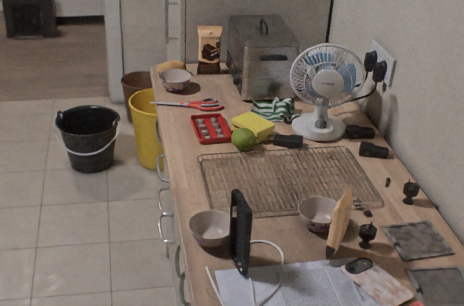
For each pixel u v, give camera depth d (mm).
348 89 1600
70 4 4662
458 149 1368
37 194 2898
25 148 3235
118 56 3534
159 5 3422
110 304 2329
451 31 1361
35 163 3119
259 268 1260
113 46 3494
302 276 1245
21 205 2820
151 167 3101
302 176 1526
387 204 1466
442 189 1450
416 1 1511
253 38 1825
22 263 2494
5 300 2316
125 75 3459
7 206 2809
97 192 2934
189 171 1550
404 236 1361
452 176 1401
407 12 1563
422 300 1192
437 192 1475
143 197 2918
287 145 1660
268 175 1550
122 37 3490
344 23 2002
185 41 2083
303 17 2093
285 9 2065
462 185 1361
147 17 3449
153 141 2993
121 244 2626
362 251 1318
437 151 1463
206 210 1339
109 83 3638
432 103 1471
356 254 1309
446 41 1386
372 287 1211
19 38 4485
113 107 3659
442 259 1305
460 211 1375
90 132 3186
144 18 3449
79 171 3068
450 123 1395
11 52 4286
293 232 1363
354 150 1669
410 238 1357
